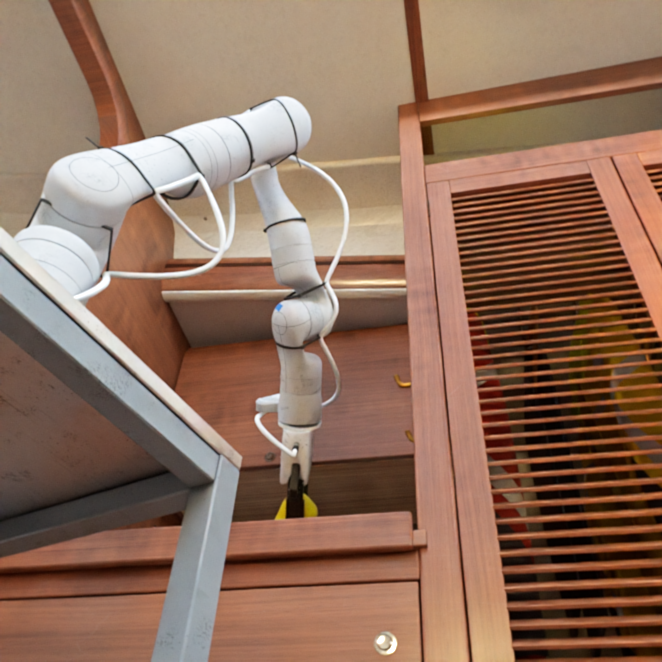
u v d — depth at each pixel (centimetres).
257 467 145.8
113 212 74.2
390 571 79.4
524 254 114.4
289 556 82.3
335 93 159.0
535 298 158.3
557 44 150.8
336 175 171.4
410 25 147.7
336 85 157.7
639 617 71.2
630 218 115.2
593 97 147.7
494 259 116.2
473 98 155.8
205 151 88.0
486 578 76.5
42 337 44.9
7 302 42.8
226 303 169.6
